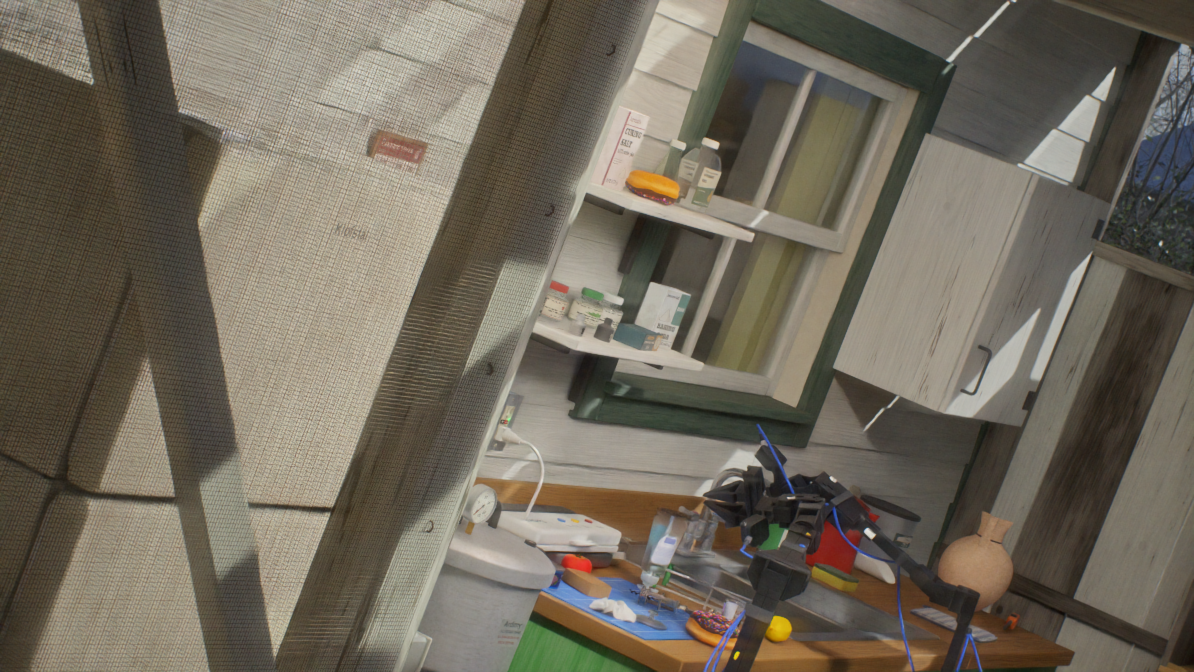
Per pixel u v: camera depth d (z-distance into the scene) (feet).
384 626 9.147
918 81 22.351
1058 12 24.261
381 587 9.030
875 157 22.660
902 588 23.731
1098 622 25.822
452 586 16.637
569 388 19.608
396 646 9.250
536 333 18.012
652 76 19.006
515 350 9.180
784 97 27.360
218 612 8.424
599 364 19.734
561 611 17.800
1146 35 26.046
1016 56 23.852
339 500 8.669
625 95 18.778
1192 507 25.657
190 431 7.980
